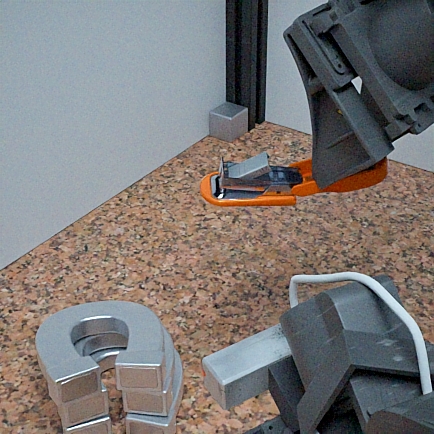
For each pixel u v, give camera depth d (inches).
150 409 26.05
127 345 26.58
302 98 43.04
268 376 19.58
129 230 36.58
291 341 17.23
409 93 20.33
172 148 41.55
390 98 19.89
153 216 37.49
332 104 21.37
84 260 34.77
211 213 37.66
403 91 20.23
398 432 13.46
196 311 31.98
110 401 28.12
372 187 39.40
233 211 37.78
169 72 39.31
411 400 13.95
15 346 30.43
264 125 44.76
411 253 35.00
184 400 28.13
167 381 26.08
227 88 43.63
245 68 42.32
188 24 39.32
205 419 27.42
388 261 34.54
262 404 27.95
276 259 34.72
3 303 32.48
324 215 37.45
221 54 42.43
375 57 20.03
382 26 19.76
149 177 40.34
